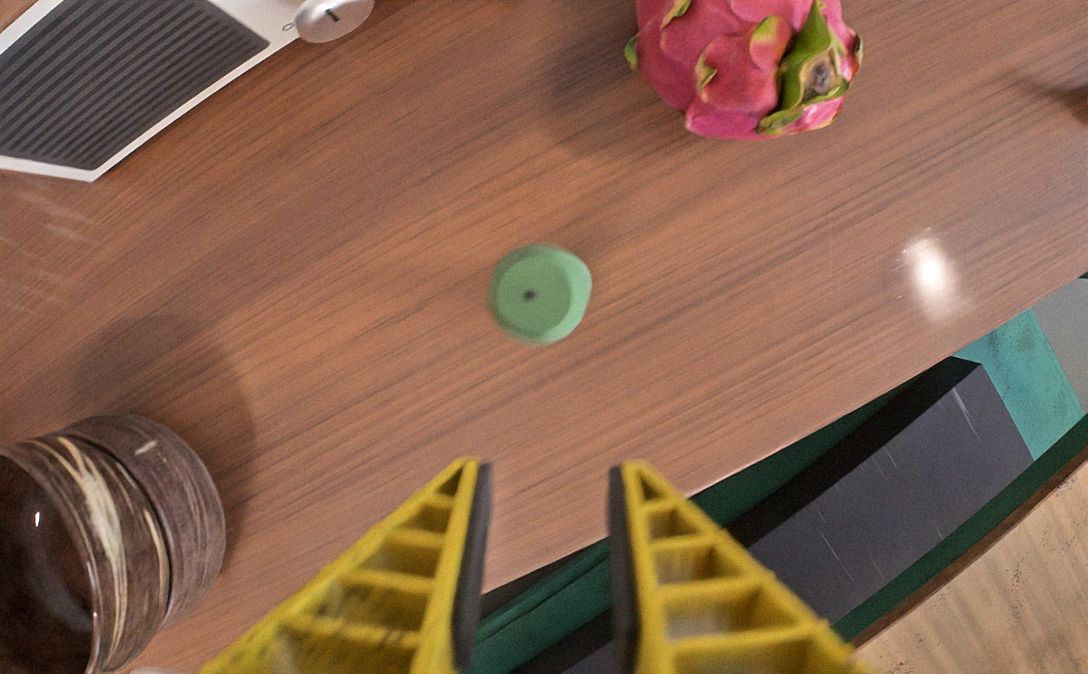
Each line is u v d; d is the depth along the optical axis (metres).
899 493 0.849
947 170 0.273
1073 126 0.265
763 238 0.284
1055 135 0.266
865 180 0.277
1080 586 0.428
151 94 0.257
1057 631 0.433
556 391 0.298
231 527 0.318
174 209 0.304
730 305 0.288
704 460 0.296
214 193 0.302
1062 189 0.269
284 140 0.296
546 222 0.291
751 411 0.292
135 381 0.315
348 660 0.071
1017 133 0.268
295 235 0.300
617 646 0.081
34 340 0.318
